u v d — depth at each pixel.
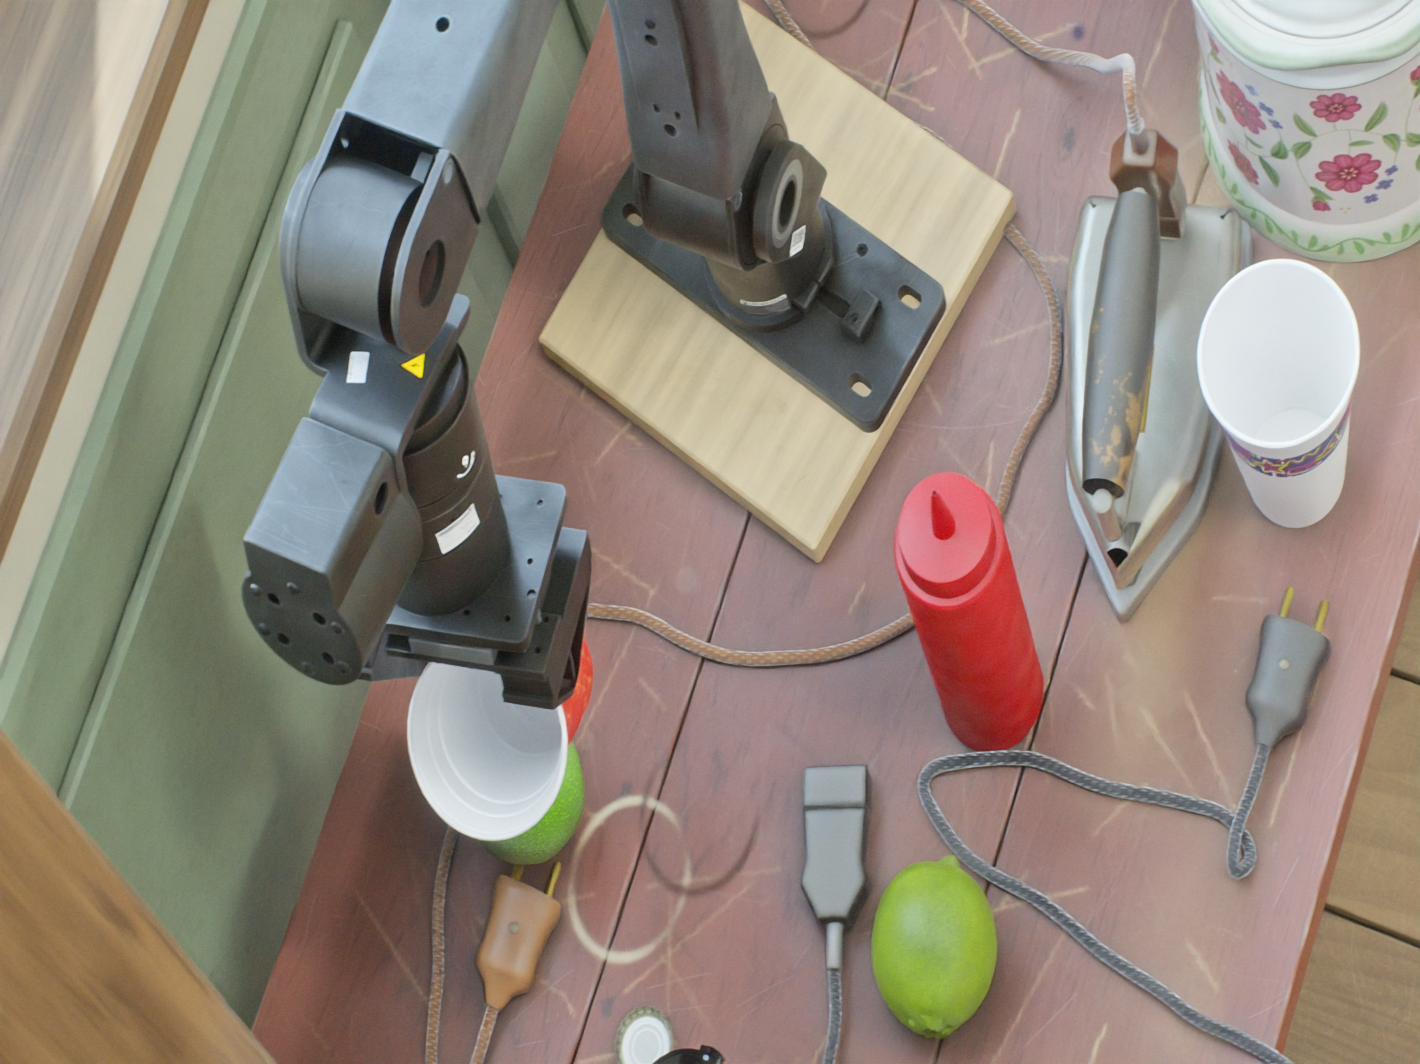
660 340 2.206
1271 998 2.043
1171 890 2.071
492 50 1.737
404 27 1.748
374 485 1.735
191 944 2.175
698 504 2.192
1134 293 2.044
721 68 1.987
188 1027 1.554
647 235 2.216
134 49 1.888
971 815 2.106
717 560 2.180
